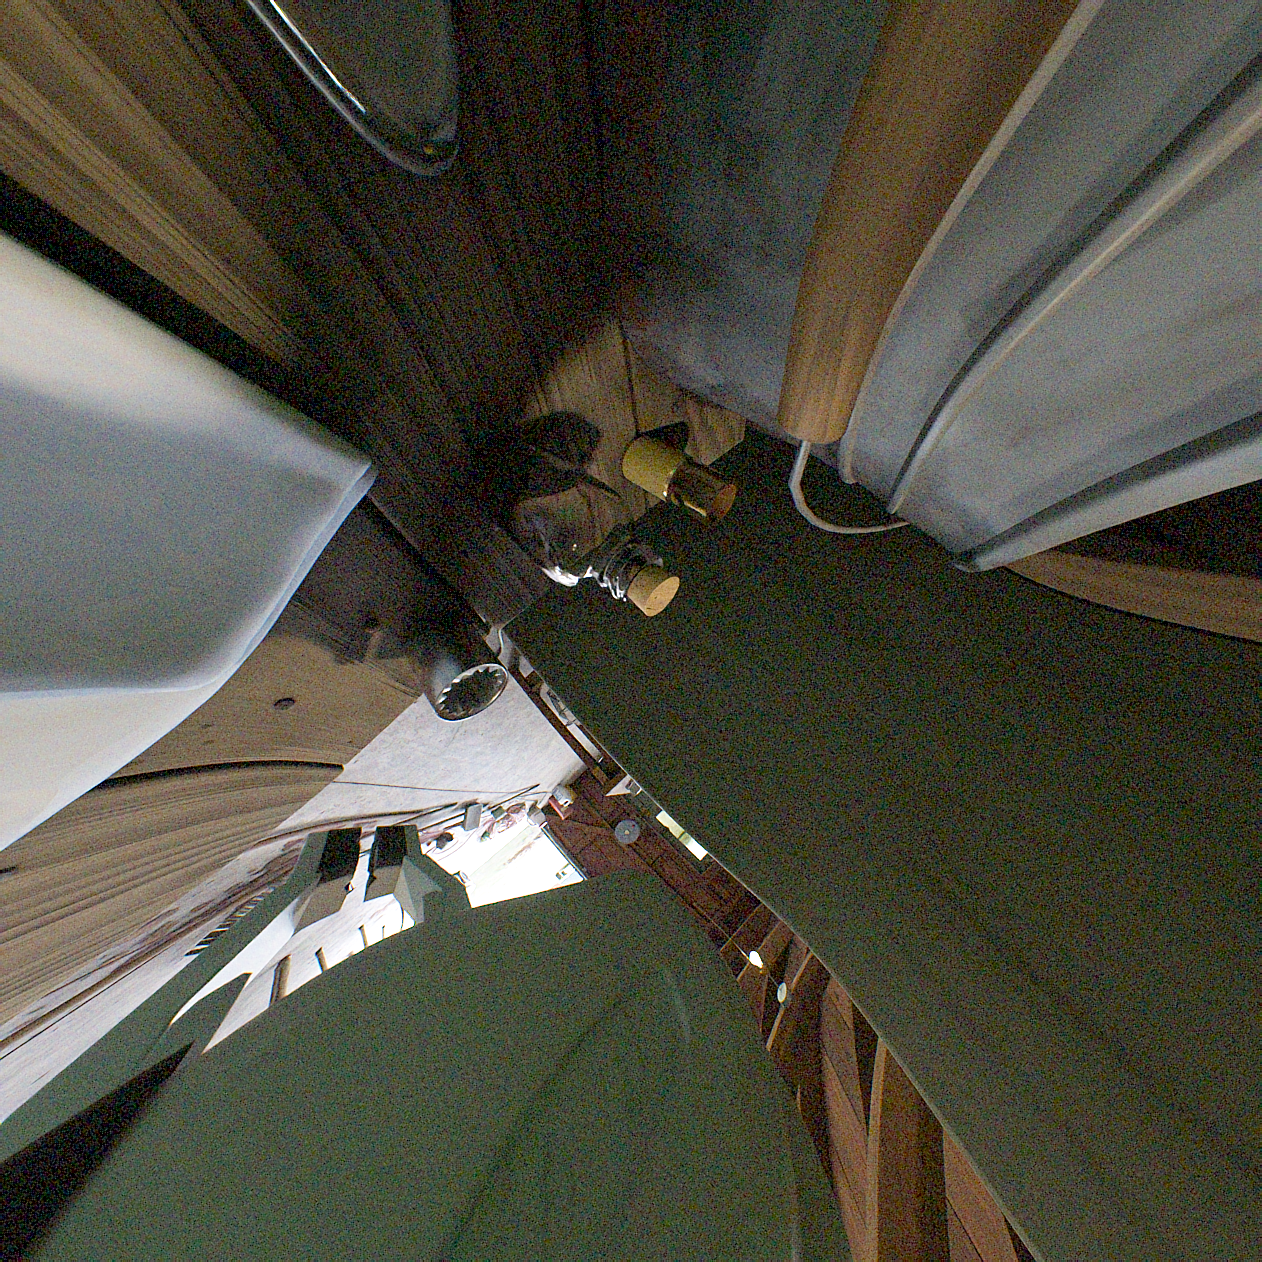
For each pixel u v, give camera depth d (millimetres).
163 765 110
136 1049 56
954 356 58
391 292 78
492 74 74
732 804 190
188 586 75
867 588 252
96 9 56
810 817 179
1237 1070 131
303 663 123
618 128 85
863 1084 1628
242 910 1197
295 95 63
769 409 121
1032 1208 120
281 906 69
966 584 241
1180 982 138
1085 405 52
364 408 90
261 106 62
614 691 235
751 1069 67
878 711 204
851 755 193
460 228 79
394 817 1689
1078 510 58
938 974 136
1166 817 160
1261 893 150
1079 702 186
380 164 69
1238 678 190
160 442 62
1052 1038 131
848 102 55
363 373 84
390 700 176
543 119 81
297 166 64
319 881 78
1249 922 146
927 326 58
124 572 70
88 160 58
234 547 76
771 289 76
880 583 252
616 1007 68
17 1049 1092
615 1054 62
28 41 55
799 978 1788
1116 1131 125
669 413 201
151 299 63
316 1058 52
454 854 2918
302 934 1786
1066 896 146
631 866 3789
